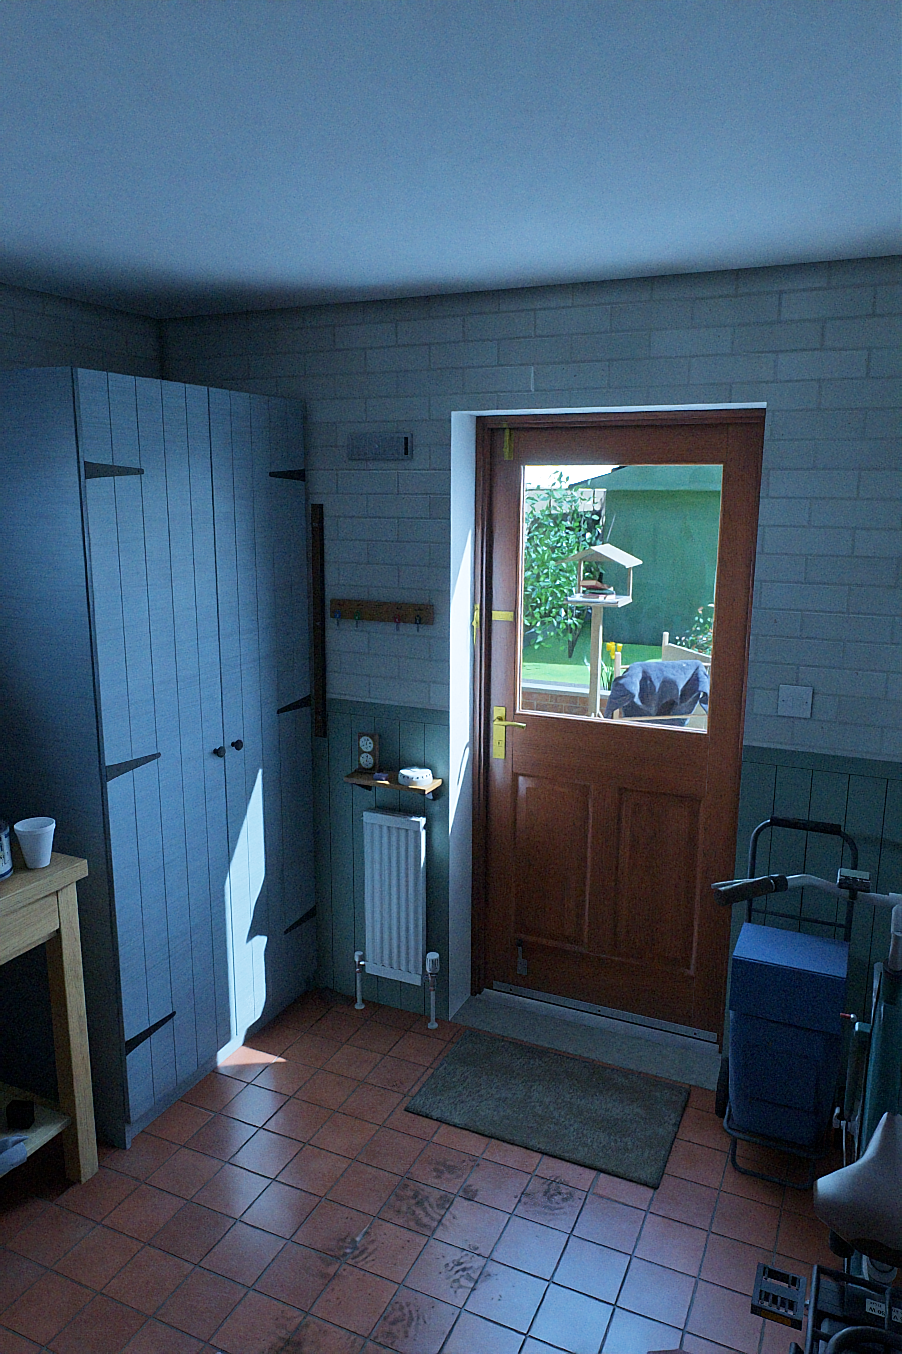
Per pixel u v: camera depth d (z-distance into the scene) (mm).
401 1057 3061
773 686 2611
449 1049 3106
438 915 3207
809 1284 2197
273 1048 3106
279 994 3230
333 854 3347
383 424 2967
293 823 3216
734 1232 2349
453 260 2388
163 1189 2482
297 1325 2083
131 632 2440
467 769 3226
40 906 2284
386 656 3112
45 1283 2188
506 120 1473
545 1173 2548
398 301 2872
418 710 3096
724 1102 2703
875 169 1689
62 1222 2369
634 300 2583
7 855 2250
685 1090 2892
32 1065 2732
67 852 2510
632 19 1152
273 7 1128
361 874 3311
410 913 3179
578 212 1964
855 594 2481
